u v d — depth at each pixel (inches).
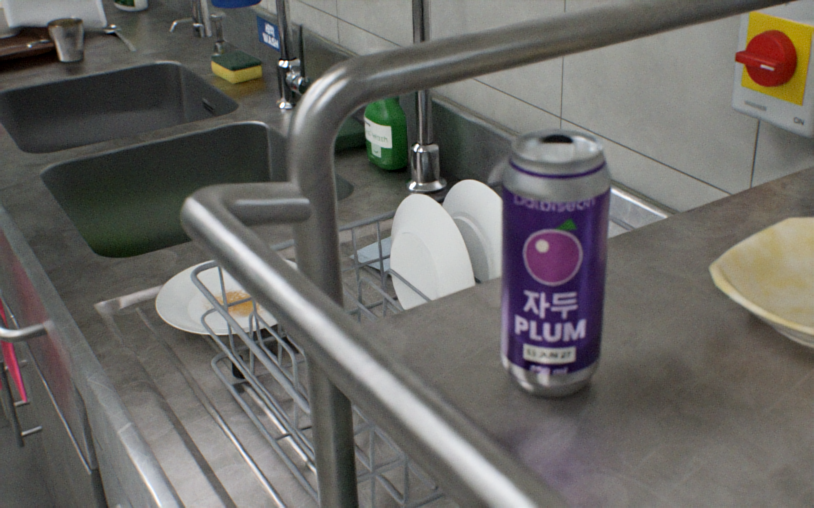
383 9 65.17
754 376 22.73
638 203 47.73
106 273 52.20
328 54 72.68
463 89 59.40
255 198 21.53
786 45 35.39
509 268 21.17
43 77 82.35
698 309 25.35
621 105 47.75
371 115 62.13
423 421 13.86
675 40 43.63
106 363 44.76
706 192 44.43
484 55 23.20
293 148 21.82
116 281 51.40
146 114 86.43
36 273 51.92
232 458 39.15
